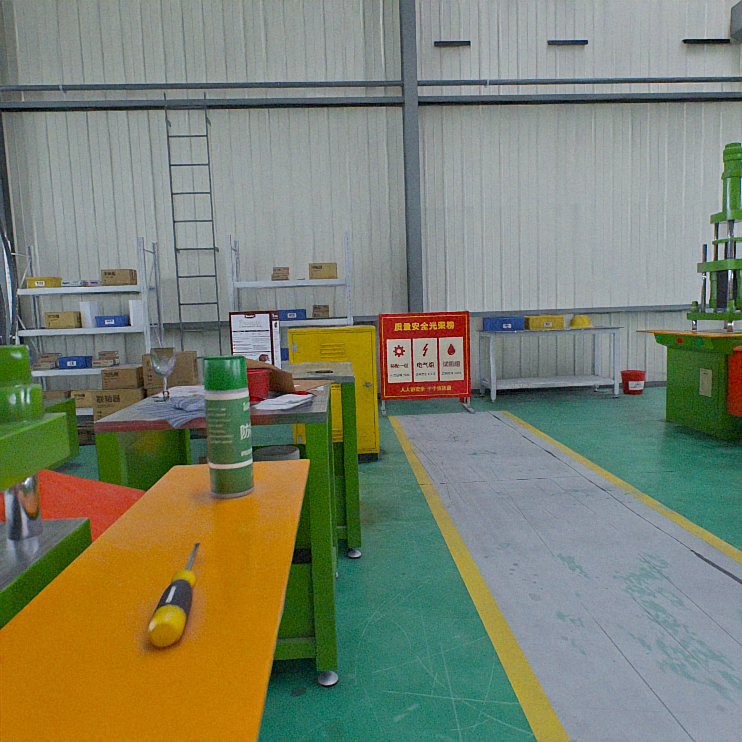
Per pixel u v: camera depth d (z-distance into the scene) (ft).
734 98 22.680
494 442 14.913
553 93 22.294
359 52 21.701
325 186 22.112
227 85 20.708
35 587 2.151
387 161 22.111
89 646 1.597
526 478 11.746
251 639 1.604
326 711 5.124
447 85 21.254
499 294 22.943
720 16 22.395
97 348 22.187
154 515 2.632
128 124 21.422
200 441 16.249
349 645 6.119
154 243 21.336
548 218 22.758
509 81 21.300
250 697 1.362
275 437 16.427
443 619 6.563
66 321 20.261
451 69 21.961
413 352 19.281
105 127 21.374
